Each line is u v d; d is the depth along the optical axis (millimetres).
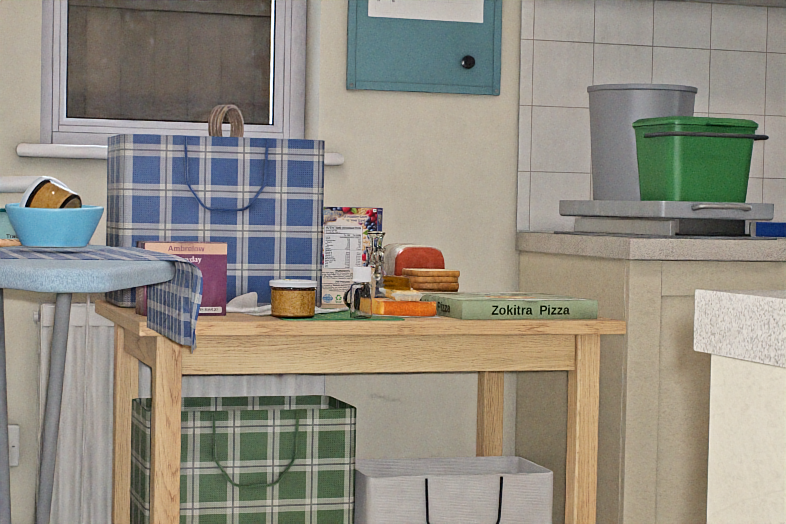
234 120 3610
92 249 2701
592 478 3056
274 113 3709
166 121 3639
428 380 3698
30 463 3439
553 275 3559
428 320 2929
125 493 3281
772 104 3923
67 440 3364
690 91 3517
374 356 2933
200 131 3640
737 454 1020
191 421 3001
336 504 3091
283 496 3059
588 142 3783
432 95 3674
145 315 2888
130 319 2852
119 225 3103
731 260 3288
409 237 3671
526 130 3735
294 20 3694
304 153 3189
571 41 3760
